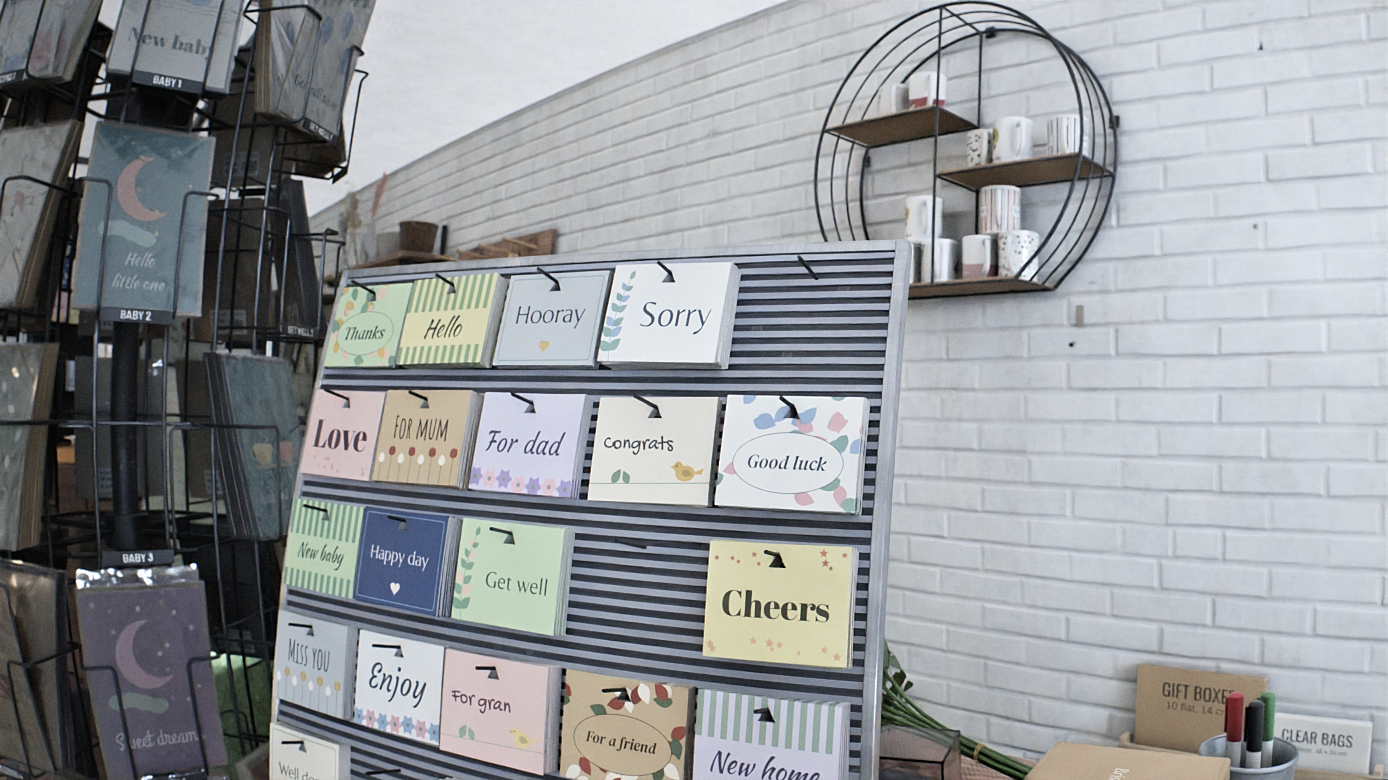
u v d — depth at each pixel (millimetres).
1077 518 1712
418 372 493
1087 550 1698
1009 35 1825
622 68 2497
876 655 420
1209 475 1589
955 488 1843
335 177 810
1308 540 1500
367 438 474
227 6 526
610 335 470
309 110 644
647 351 464
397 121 2771
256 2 1609
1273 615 1521
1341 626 1463
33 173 400
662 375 476
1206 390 1602
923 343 1894
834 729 397
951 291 1802
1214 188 1610
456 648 436
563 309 485
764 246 494
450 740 406
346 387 498
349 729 424
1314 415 1505
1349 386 1477
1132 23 1692
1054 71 1771
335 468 470
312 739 412
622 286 478
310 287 734
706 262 495
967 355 1840
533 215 2703
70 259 1016
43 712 377
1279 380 1536
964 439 1836
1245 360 1568
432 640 438
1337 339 1491
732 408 453
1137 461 1657
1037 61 1795
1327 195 1505
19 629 385
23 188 394
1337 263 1496
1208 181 1610
